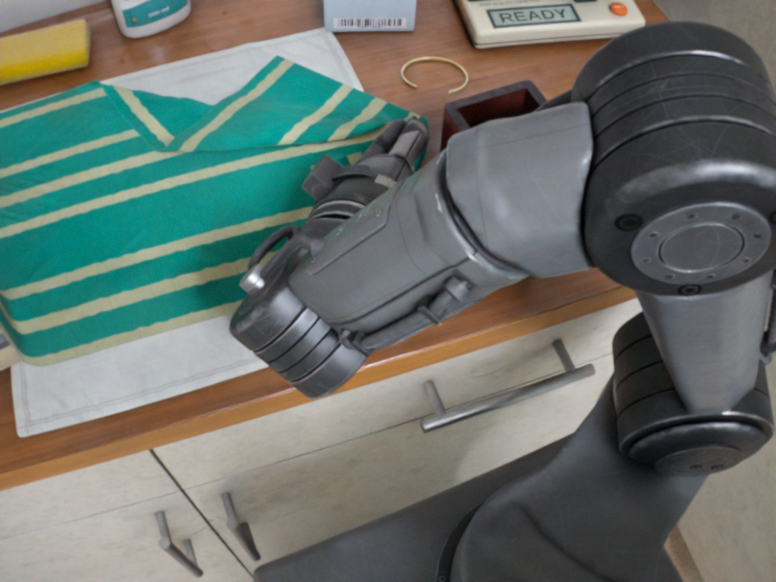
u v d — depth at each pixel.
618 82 0.291
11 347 0.562
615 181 0.274
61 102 0.725
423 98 0.734
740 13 0.790
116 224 0.650
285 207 0.662
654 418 0.455
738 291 0.323
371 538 0.551
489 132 0.318
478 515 0.487
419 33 0.783
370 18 0.765
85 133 0.704
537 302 0.623
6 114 0.718
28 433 0.553
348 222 0.389
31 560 0.779
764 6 0.748
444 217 0.324
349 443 0.777
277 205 0.663
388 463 0.876
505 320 0.614
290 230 0.478
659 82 0.278
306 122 0.701
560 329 0.714
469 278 0.335
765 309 0.370
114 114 0.717
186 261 0.632
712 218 0.271
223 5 0.803
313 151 0.694
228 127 0.694
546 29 0.757
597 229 0.287
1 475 0.537
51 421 0.559
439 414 0.692
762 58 0.781
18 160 0.687
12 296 0.611
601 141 0.289
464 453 0.946
